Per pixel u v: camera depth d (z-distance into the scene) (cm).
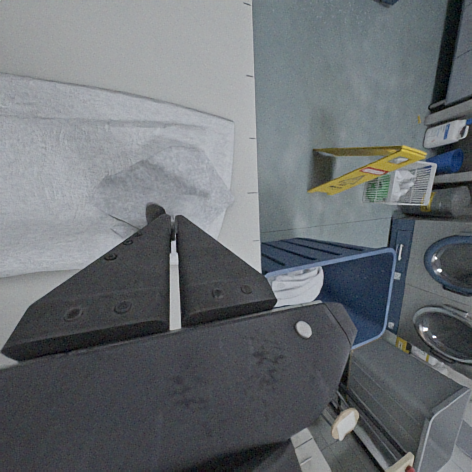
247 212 33.3
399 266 180.9
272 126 122.8
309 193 144.1
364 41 134.1
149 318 5.5
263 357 5.0
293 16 113.5
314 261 67.0
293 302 97.1
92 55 22.2
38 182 21.5
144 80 24.4
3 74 19.8
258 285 7.4
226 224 32.4
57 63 21.3
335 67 130.2
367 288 94.9
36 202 21.6
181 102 26.4
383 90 149.1
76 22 21.2
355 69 136.2
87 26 21.6
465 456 161.8
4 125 19.7
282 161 130.5
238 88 28.6
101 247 21.0
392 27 140.1
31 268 19.3
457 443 160.3
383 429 147.5
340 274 109.7
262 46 110.7
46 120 20.8
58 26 20.8
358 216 168.0
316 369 5.1
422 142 178.2
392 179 138.6
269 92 117.7
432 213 165.5
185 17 24.6
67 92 21.6
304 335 5.7
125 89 23.9
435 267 153.0
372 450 169.0
